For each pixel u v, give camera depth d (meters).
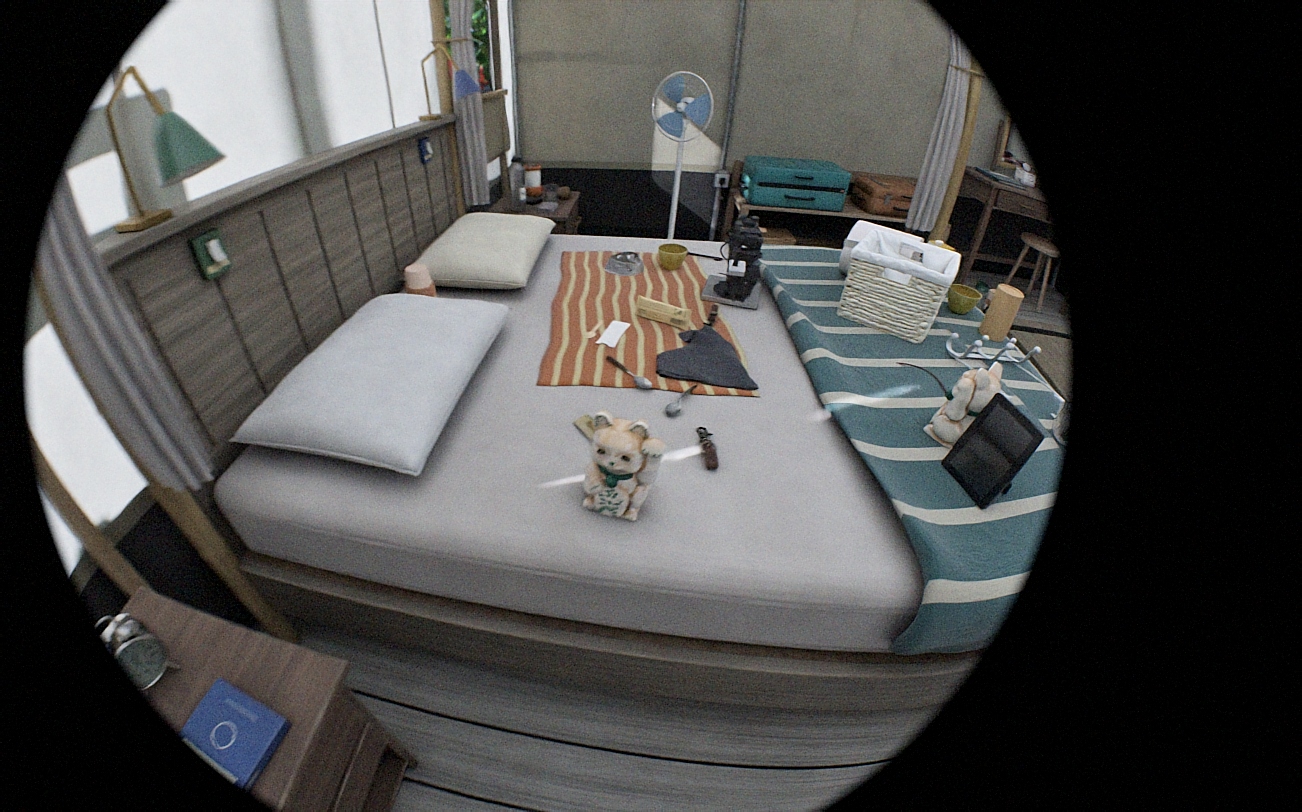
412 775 0.849
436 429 0.834
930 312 1.086
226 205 0.774
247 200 0.867
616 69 2.728
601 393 1.015
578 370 1.086
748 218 1.198
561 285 1.481
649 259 1.647
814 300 1.355
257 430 0.816
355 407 0.811
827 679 0.702
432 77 1.816
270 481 0.818
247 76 0.925
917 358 1.088
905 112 2.507
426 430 0.805
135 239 0.609
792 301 1.243
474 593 0.794
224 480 0.821
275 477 0.826
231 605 1.015
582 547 0.703
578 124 2.969
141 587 0.624
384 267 1.426
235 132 0.924
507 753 0.890
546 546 0.710
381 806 0.735
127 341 0.530
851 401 0.940
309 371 0.884
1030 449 0.621
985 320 1.162
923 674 0.664
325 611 0.910
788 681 0.724
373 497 0.788
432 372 0.896
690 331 1.206
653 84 2.744
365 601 0.838
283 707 0.504
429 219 1.707
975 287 2.297
